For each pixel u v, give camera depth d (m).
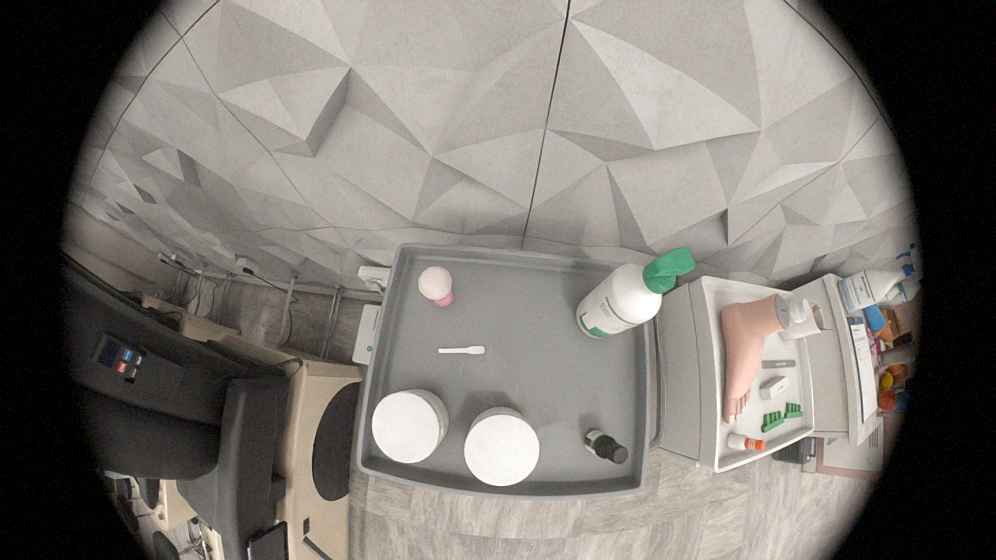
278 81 0.188
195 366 0.295
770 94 0.116
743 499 0.664
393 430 0.239
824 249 0.272
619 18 0.128
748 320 0.269
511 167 0.345
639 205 0.371
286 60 0.160
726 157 0.223
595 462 0.271
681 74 0.160
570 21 0.141
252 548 0.226
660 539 0.670
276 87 0.195
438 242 0.588
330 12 0.122
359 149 0.323
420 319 0.354
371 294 1.062
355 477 0.841
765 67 0.097
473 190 0.416
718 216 0.350
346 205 0.469
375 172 0.366
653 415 0.422
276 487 0.423
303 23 0.123
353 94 0.226
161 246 0.769
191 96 0.145
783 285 0.516
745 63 0.106
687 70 0.152
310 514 0.526
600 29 0.144
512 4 0.135
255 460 0.345
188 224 0.494
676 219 0.366
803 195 0.211
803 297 0.393
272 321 1.126
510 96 0.232
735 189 0.253
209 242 0.683
